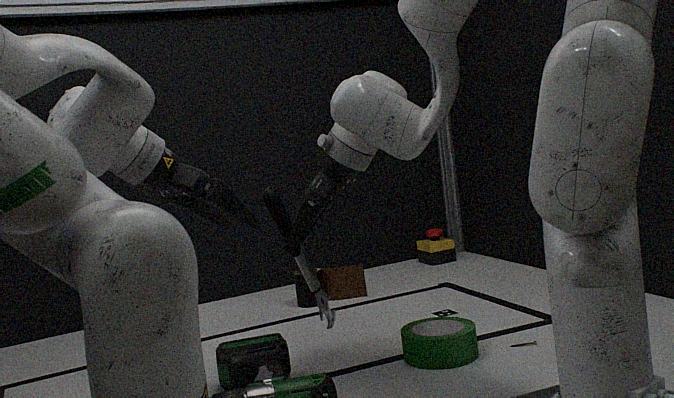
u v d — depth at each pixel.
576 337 0.800
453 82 0.930
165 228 0.604
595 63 0.683
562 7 1.430
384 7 1.803
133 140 0.968
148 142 0.982
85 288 0.593
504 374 1.033
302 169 1.752
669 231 1.278
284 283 1.753
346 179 1.088
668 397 0.797
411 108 0.972
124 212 0.603
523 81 1.569
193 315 0.636
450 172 1.873
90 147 0.869
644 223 1.325
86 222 0.622
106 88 0.869
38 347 1.505
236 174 1.694
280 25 1.711
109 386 0.610
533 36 1.519
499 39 1.624
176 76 1.632
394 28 1.816
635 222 0.799
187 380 0.627
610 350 0.786
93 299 0.593
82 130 0.866
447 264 1.765
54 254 0.686
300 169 1.750
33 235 0.681
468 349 1.086
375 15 1.796
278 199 1.132
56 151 0.580
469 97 1.766
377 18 1.798
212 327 1.468
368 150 1.065
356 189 1.806
